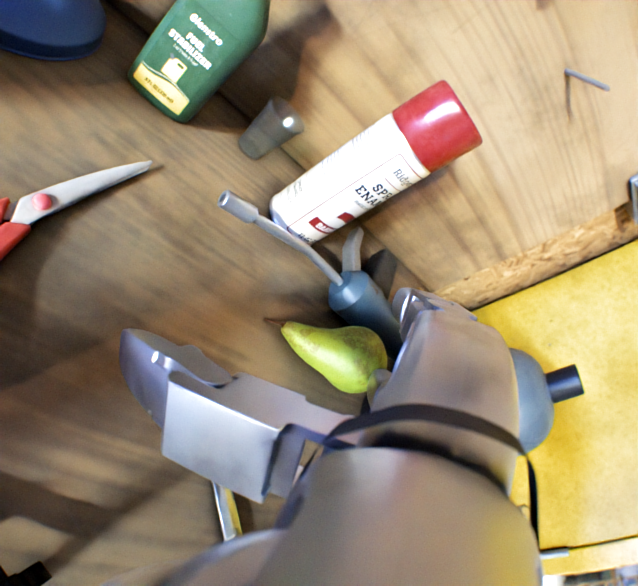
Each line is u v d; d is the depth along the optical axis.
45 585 0.094
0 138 0.151
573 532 0.357
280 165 0.390
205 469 0.086
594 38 0.258
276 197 0.339
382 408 0.077
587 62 0.280
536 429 0.224
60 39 0.186
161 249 0.222
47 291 0.153
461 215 0.473
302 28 0.294
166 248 0.226
